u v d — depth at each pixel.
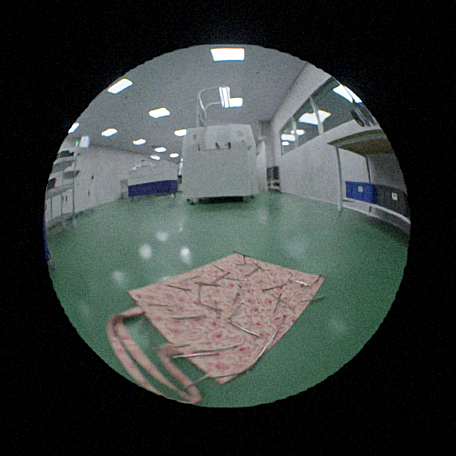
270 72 2.467
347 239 0.771
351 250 0.623
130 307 0.346
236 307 0.362
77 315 0.212
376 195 0.961
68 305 0.219
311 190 3.508
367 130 0.594
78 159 2.107
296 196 3.955
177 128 7.146
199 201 3.124
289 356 0.206
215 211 1.854
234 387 0.147
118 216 1.922
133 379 0.104
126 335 0.239
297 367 0.170
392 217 0.986
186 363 0.205
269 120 6.448
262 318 0.317
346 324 0.234
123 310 0.327
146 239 0.931
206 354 0.220
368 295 0.294
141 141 8.076
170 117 5.575
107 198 7.659
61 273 0.379
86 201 2.844
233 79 3.076
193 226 1.212
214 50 1.420
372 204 0.924
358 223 1.109
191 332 0.280
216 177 2.488
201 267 0.587
